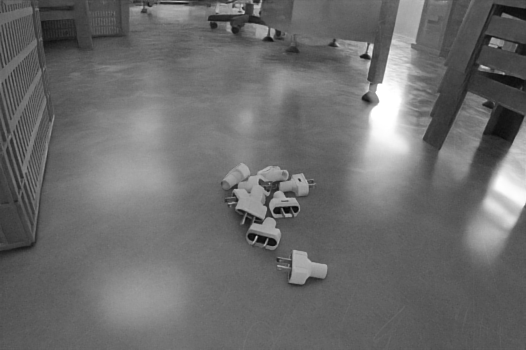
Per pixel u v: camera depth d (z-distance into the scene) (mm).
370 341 269
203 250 356
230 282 320
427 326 284
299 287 322
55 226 354
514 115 793
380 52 887
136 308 276
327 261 359
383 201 480
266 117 740
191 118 694
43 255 312
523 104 501
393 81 1325
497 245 402
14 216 289
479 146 753
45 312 253
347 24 1651
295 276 315
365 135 711
